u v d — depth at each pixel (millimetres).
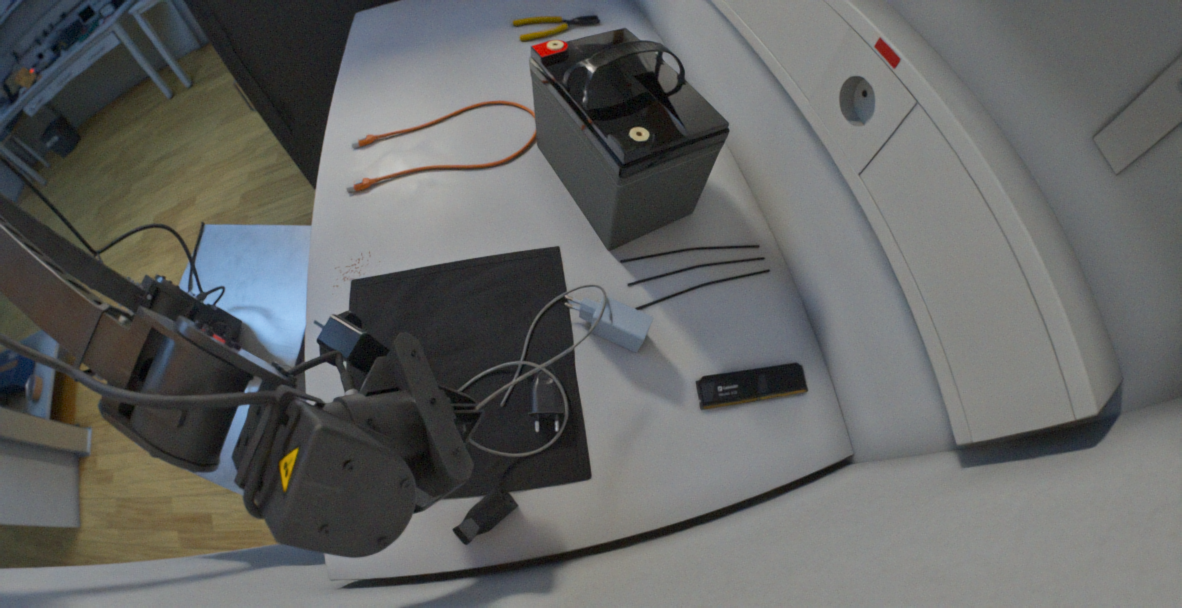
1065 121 119
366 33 664
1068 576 55
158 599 229
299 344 544
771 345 443
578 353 436
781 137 424
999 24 136
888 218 242
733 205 510
